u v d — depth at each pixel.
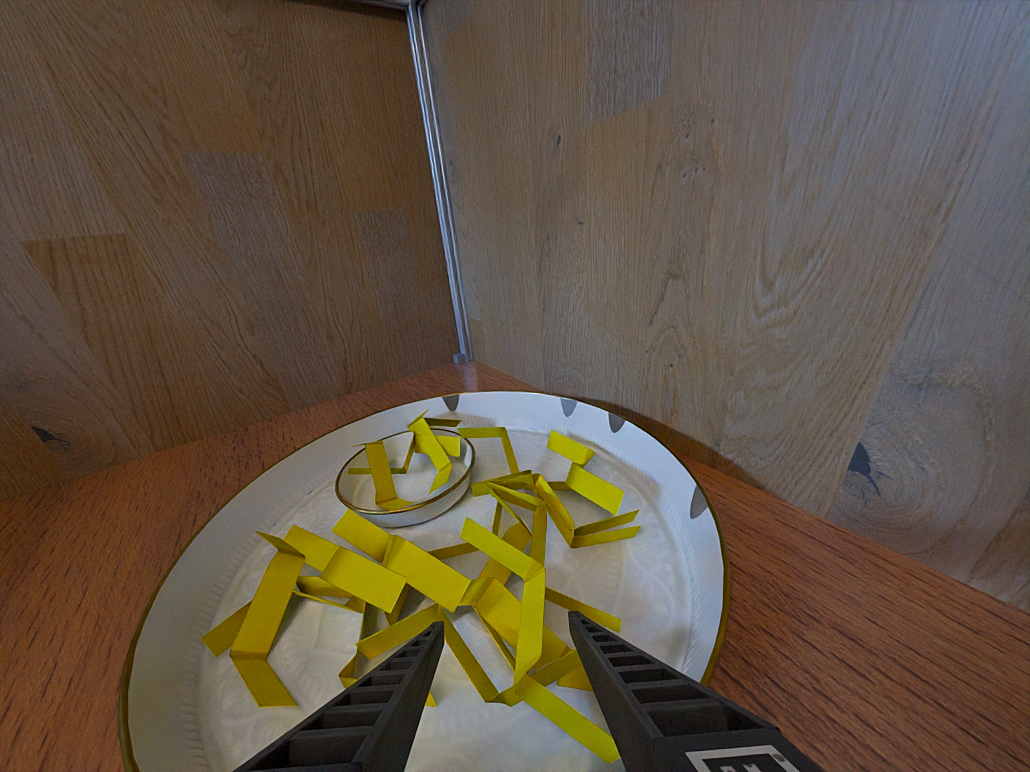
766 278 0.267
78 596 0.296
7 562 0.341
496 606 0.223
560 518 0.284
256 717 0.203
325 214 0.536
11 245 0.387
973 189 0.180
